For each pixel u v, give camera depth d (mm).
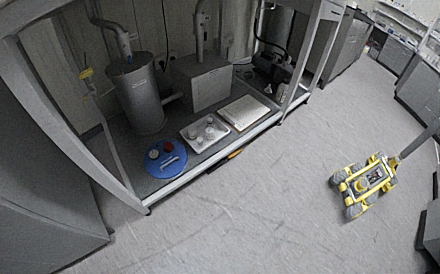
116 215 788
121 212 802
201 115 1056
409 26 1712
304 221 786
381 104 1530
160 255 683
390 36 2051
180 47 1132
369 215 748
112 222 760
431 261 382
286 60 1083
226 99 1152
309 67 1547
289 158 1035
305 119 1253
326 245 684
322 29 1170
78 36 615
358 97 1544
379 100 1583
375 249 599
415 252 483
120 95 732
